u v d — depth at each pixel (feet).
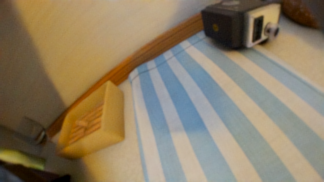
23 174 0.272
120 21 0.700
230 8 0.430
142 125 0.588
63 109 1.061
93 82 0.960
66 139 0.775
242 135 0.340
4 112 0.830
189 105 0.525
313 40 0.328
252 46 0.505
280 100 0.317
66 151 0.598
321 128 0.197
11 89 0.715
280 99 0.319
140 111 0.640
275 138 0.271
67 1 0.509
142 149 0.514
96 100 0.844
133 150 0.543
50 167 0.878
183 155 0.409
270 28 0.389
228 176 0.290
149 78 0.782
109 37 0.753
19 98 0.802
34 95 0.845
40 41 0.596
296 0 0.344
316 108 0.226
